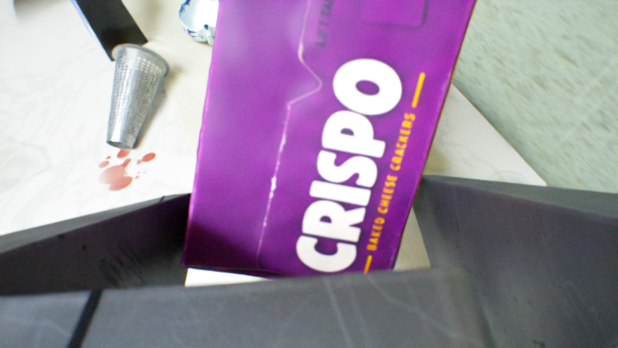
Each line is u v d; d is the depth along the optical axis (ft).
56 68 1.738
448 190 0.306
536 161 1.444
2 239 0.194
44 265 0.182
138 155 1.510
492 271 0.238
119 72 1.482
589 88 1.124
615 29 0.985
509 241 0.214
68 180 1.464
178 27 1.840
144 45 1.793
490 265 0.240
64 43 1.813
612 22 0.984
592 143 1.196
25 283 0.169
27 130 1.579
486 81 1.492
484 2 1.328
